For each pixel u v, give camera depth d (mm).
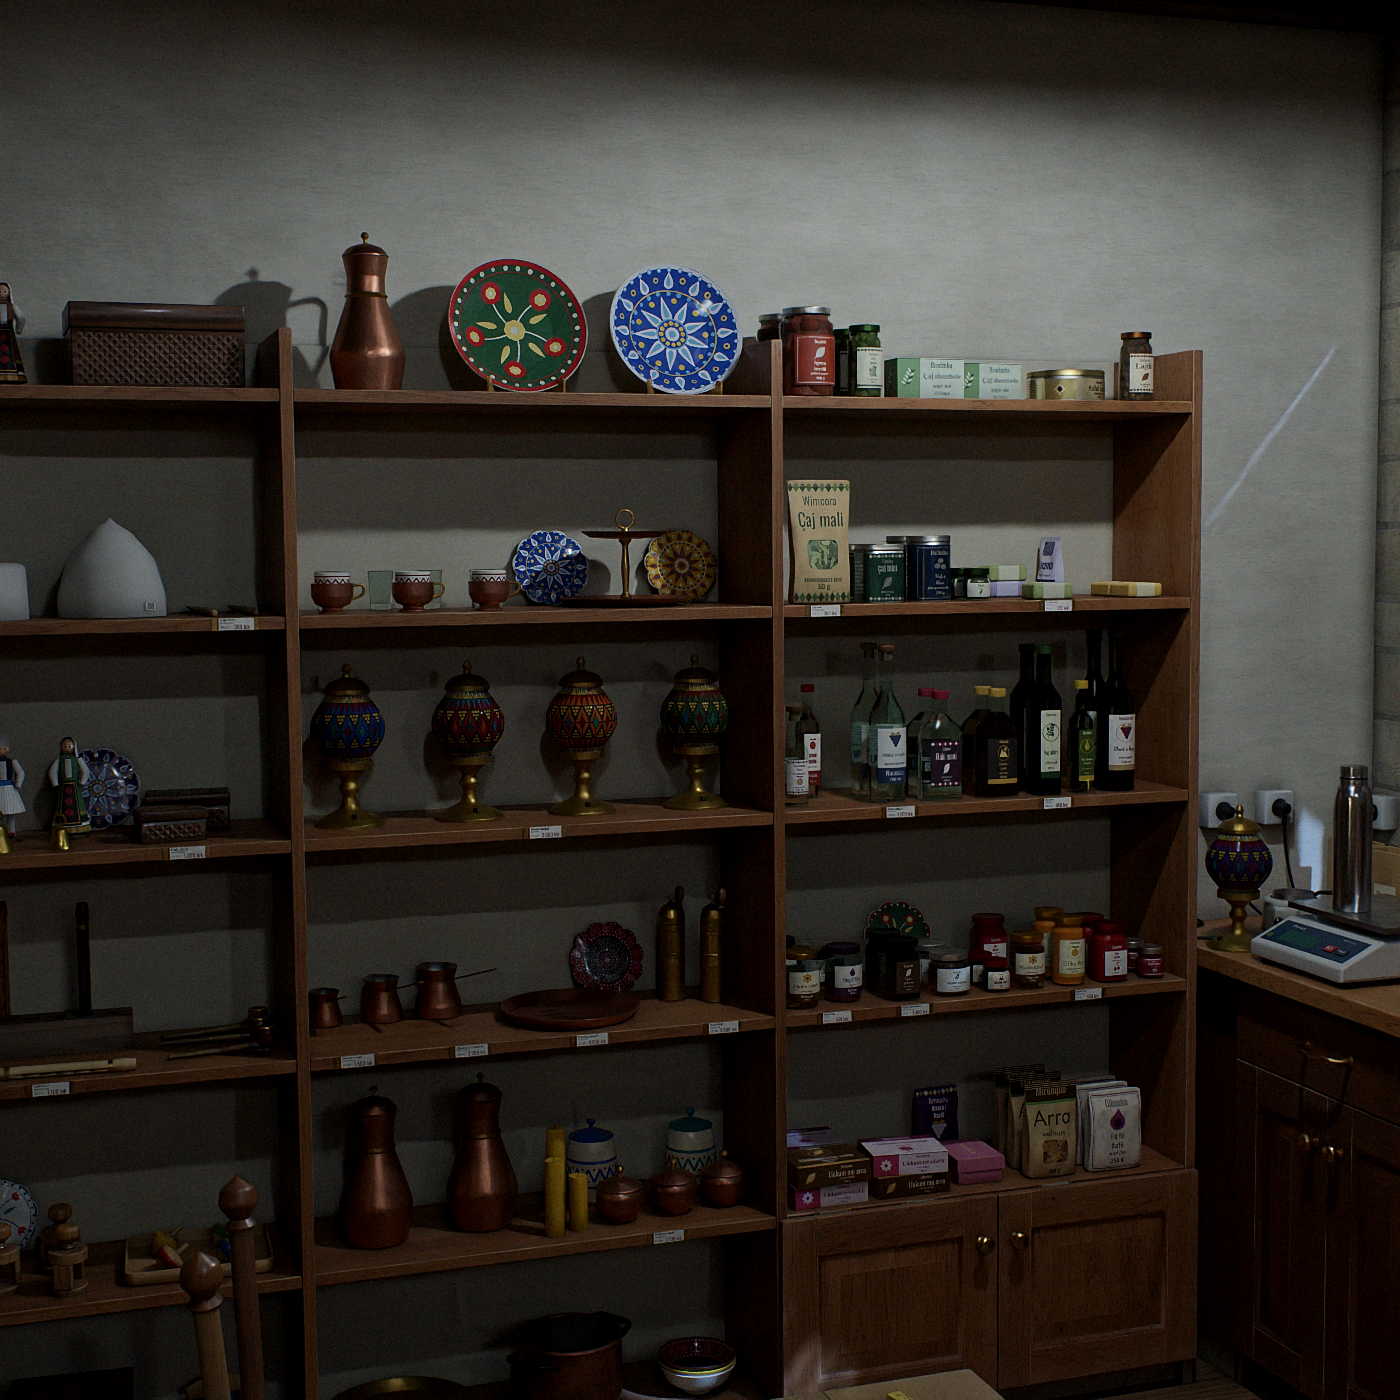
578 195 3809
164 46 3552
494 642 3813
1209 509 4299
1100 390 3889
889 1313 3826
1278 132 4286
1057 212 4132
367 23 3662
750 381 3736
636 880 3939
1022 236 4110
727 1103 4003
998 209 4089
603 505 3862
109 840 3435
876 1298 3815
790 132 3936
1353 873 3840
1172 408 3903
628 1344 4004
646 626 3907
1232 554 4326
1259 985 3877
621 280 3848
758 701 3755
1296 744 4410
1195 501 3932
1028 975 3924
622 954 3915
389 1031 3644
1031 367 4131
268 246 3635
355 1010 3779
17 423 3513
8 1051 3475
